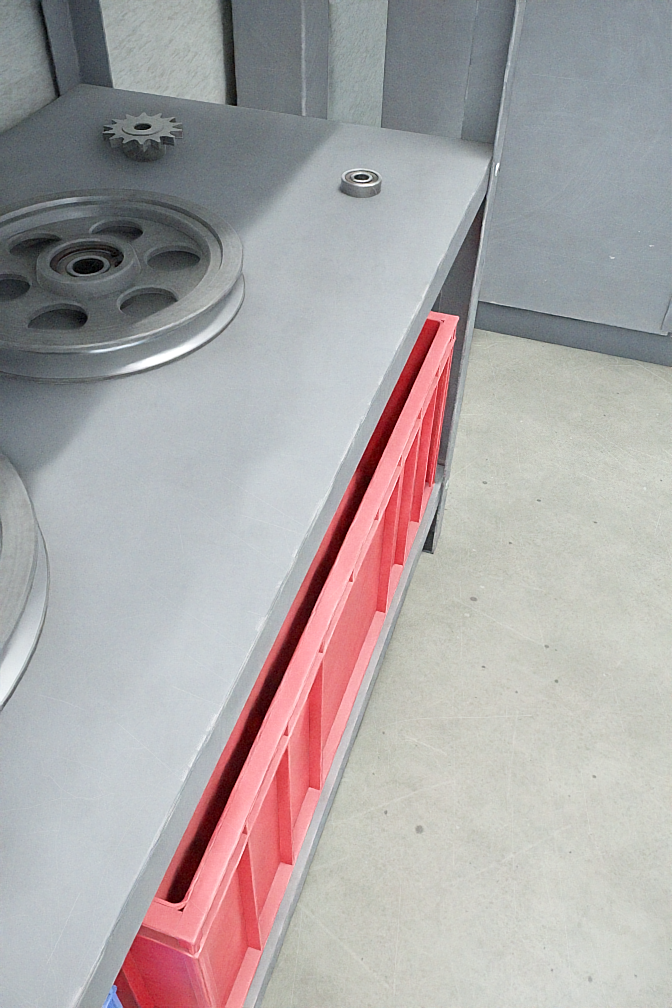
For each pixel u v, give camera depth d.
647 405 1.295
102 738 0.333
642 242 1.219
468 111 0.733
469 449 1.217
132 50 0.929
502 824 0.827
